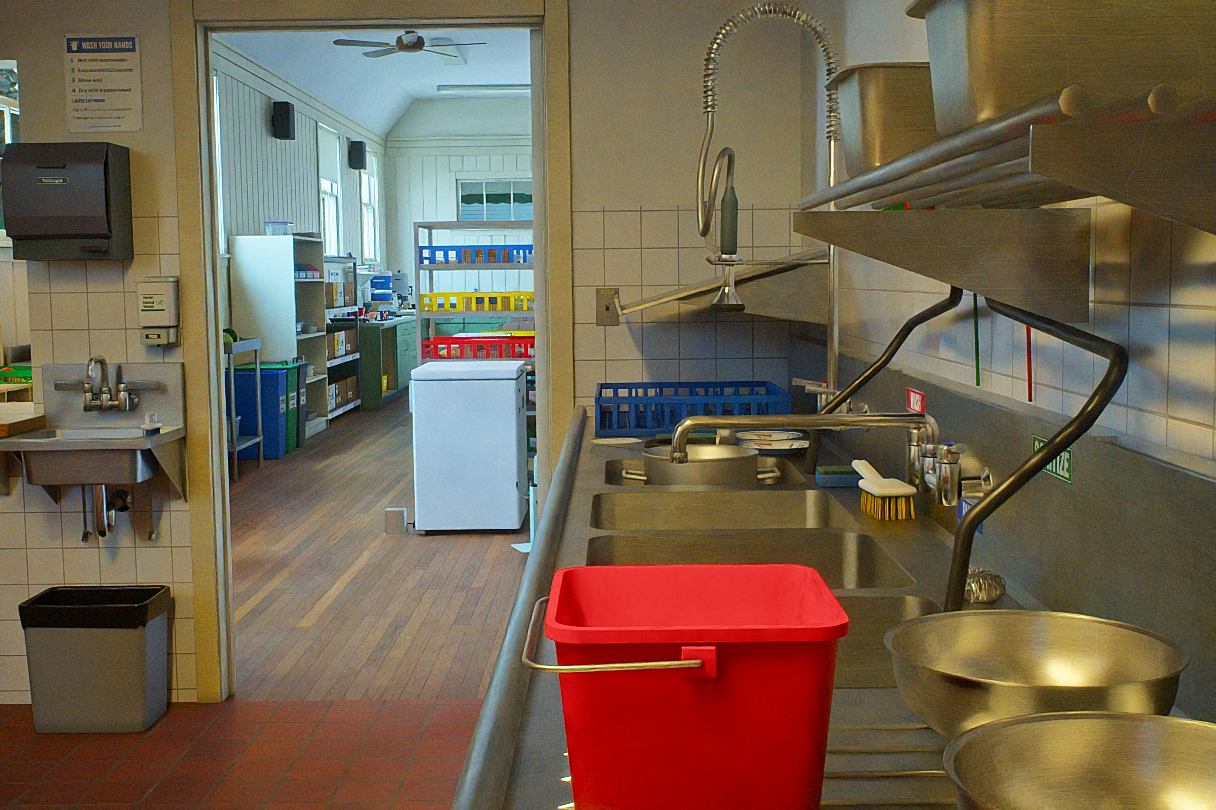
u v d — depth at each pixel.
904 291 2.700
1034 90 0.896
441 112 18.516
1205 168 0.698
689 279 4.211
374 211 17.979
